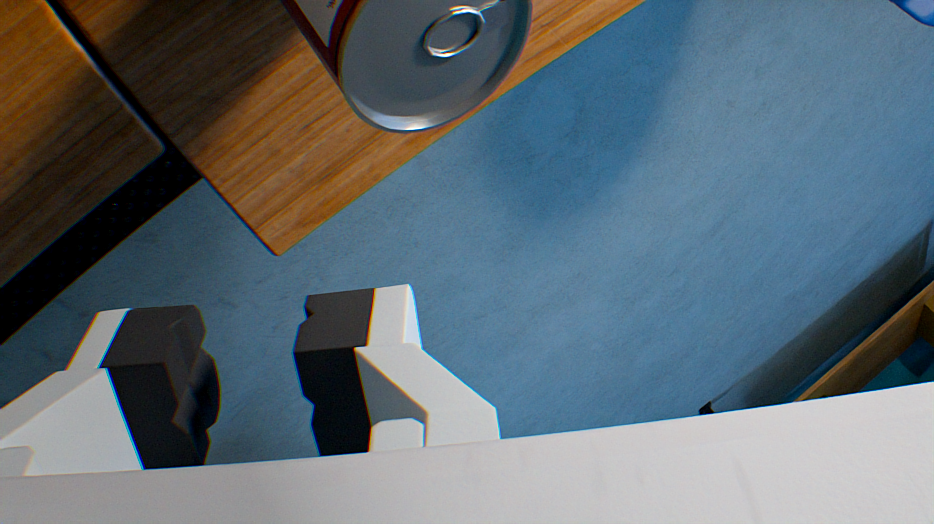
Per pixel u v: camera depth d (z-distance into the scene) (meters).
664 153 2.374
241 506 0.068
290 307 1.723
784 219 3.133
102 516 0.063
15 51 0.264
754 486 0.079
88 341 0.098
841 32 2.601
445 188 1.862
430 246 1.940
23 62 0.269
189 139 0.352
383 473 0.075
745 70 2.389
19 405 0.084
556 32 0.487
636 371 3.082
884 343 4.087
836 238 3.564
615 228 2.435
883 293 4.420
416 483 0.074
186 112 0.343
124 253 1.327
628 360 2.987
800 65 2.563
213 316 1.571
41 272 1.203
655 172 2.401
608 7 0.504
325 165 0.424
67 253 1.228
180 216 1.382
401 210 1.803
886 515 0.077
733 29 2.234
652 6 1.969
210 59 0.338
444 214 1.910
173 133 0.344
